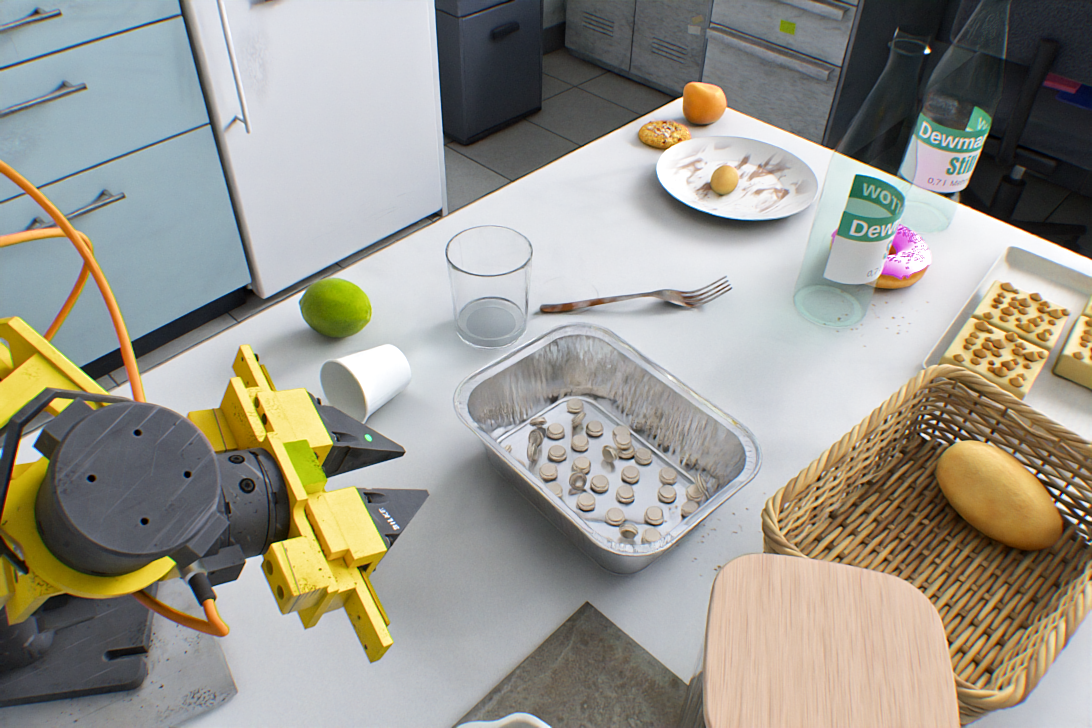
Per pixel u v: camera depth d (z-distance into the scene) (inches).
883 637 14.46
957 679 19.20
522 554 24.98
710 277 35.13
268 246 74.07
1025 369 29.62
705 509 23.27
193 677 21.47
